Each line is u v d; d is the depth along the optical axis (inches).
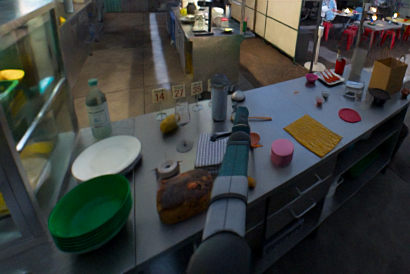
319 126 43.51
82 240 16.23
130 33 161.31
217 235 11.78
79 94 83.12
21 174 15.89
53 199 20.94
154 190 25.49
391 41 221.16
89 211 19.55
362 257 44.42
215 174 29.49
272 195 29.99
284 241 41.33
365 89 62.32
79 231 17.73
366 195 60.40
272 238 42.03
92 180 20.87
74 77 84.28
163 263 20.61
